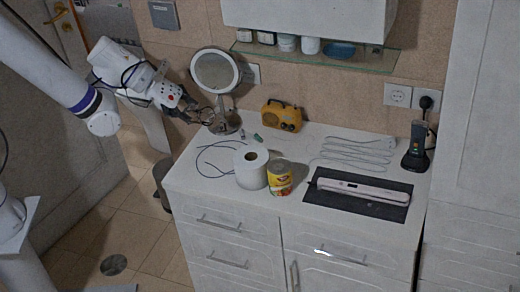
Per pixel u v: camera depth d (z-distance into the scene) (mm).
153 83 1839
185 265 2595
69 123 2610
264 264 1925
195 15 1886
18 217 1850
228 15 1621
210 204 1818
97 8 3549
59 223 2741
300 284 1919
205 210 1851
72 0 3709
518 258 1510
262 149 1763
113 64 1787
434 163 1407
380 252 1645
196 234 1963
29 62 1542
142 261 2636
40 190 2582
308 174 1798
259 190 1766
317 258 1787
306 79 1883
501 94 1217
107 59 1780
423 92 1734
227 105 2105
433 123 1805
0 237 1777
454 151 1360
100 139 2810
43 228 2664
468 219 1487
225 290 2143
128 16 3462
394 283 1716
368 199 1692
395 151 1839
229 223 1847
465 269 1616
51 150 2567
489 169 1357
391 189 1714
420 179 1737
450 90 1256
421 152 1728
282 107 1925
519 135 1266
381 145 1866
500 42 1144
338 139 1908
